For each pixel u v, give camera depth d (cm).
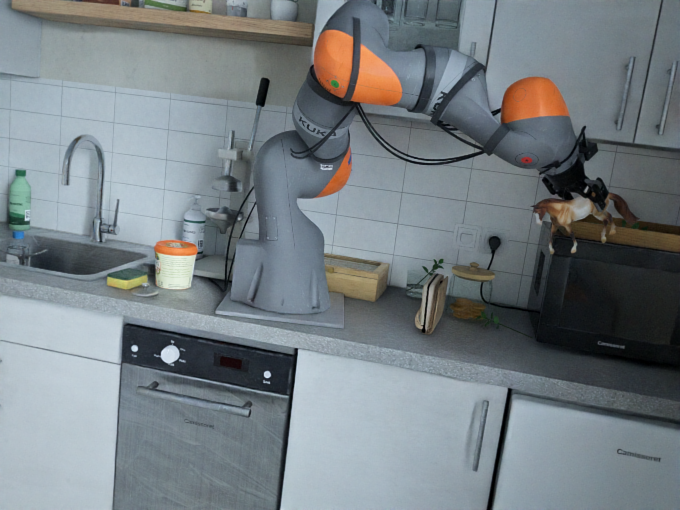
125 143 219.9
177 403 163.5
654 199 188.0
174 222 220.7
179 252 170.7
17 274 169.6
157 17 190.5
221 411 154.6
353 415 155.3
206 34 203.3
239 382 158.5
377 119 200.9
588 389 138.8
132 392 165.7
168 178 218.6
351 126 203.0
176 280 172.9
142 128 217.7
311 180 158.4
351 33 122.0
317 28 168.5
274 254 161.1
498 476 147.6
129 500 171.1
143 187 221.0
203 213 211.6
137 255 211.6
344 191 206.7
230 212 193.1
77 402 171.1
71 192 227.1
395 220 204.8
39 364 171.6
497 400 147.4
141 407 165.8
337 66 121.1
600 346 157.7
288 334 151.2
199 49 210.1
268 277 161.3
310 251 162.2
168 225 221.4
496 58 160.5
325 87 126.4
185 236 209.9
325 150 149.2
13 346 172.5
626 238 156.6
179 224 220.4
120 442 168.8
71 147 196.5
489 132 125.1
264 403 158.4
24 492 179.3
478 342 159.3
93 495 174.7
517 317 187.9
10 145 229.2
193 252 173.7
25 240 216.9
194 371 160.6
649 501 139.9
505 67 160.4
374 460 156.0
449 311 185.4
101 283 170.7
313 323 156.6
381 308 179.7
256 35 191.0
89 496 175.0
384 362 147.4
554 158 131.0
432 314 159.5
